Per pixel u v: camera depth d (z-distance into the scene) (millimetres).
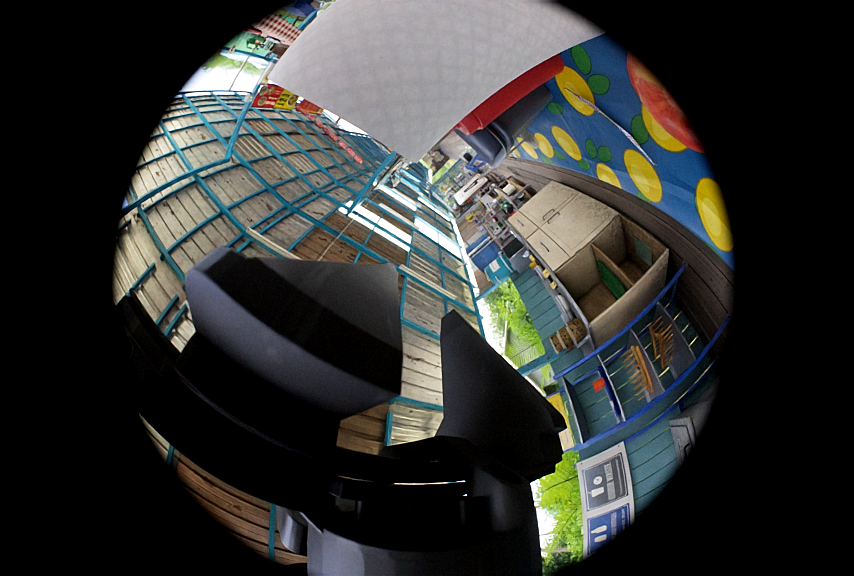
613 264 880
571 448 793
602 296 1233
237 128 1274
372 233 3857
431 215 7019
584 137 176
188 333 811
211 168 1395
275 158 2814
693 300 382
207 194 1292
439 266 4589
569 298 1058
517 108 174
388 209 4775
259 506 403
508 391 64
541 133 284
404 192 7641
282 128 3403
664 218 479
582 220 1211
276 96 2605
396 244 4186
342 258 2863
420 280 3522
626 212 884
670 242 506
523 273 2243
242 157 2038
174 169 716
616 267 853
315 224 2820
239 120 1191
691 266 353
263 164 2471
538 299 1879
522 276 2232
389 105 57
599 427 763
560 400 1098
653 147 65
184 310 847
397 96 54
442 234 6331
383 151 11935
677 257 477
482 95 71
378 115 59
